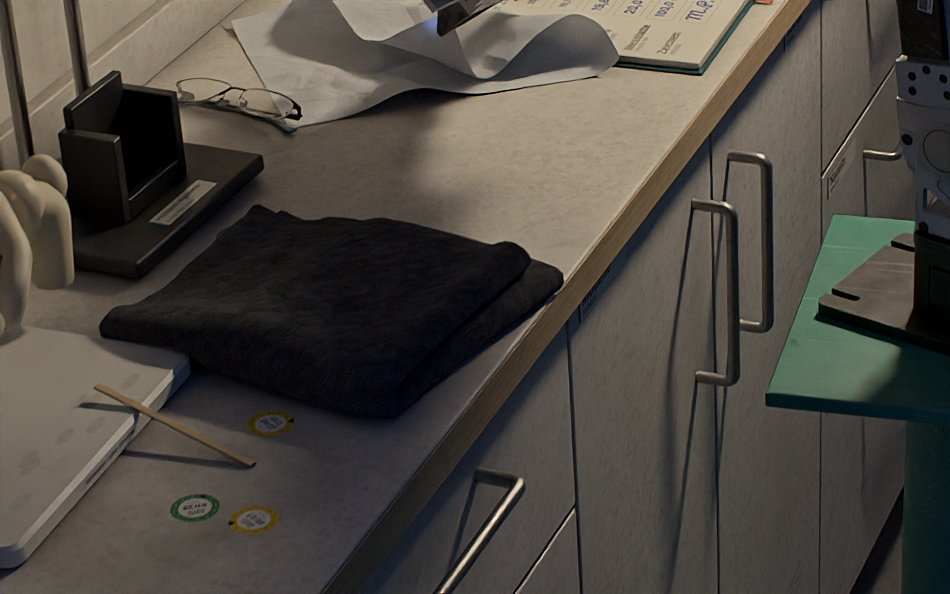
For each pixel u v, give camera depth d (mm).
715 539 2263
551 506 1859
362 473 1588
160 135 1903
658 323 2025
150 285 1812
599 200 1882
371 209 1891
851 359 1830
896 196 2707
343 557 1512
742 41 2110
